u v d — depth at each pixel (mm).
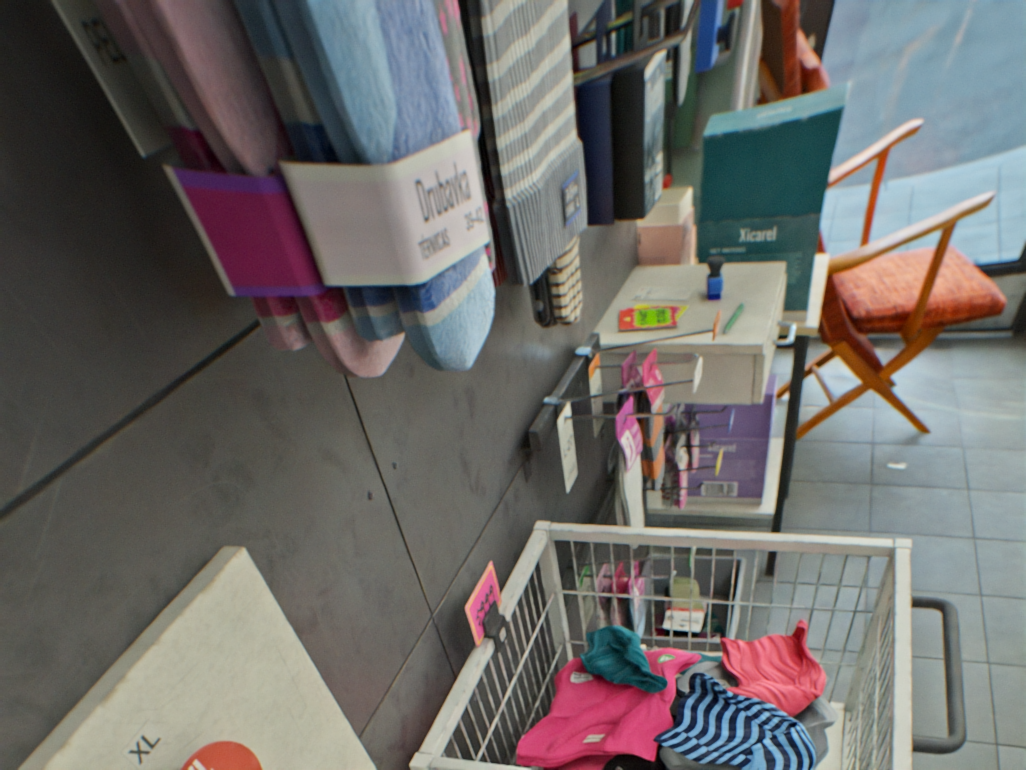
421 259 383
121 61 392
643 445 1272
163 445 471
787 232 1492
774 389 1830
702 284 1430
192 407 488
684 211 1540
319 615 665
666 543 1075
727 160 1424
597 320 1334
